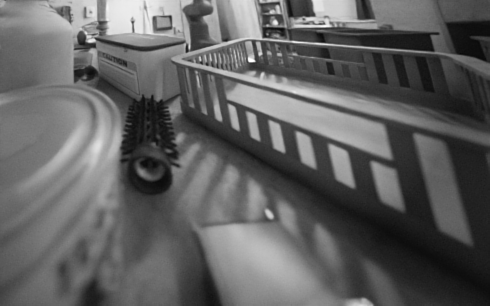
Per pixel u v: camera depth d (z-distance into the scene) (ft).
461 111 0.667
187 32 6.449
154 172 0.420
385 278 0.269
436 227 0.281
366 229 0.330
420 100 0.741
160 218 0.359
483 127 0.579
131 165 0.402
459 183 0.266
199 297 0.257
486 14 3.838
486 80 0.547
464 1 4.075
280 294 0.218
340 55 3.906
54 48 0.583
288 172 0.434
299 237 0.322
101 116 0.276
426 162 0.459
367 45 3.516
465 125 0.595
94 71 0.980
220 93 0.579
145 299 0.257
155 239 0.326
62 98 0.361
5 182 0.176
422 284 0.262
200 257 0.285
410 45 3.435
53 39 0.585
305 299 0.213
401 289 0.258
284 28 10.690
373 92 0.836
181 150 0.537
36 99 0.361
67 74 0.615
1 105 0.340
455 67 4.217
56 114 0.298
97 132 0.237
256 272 0.237
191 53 0.869
